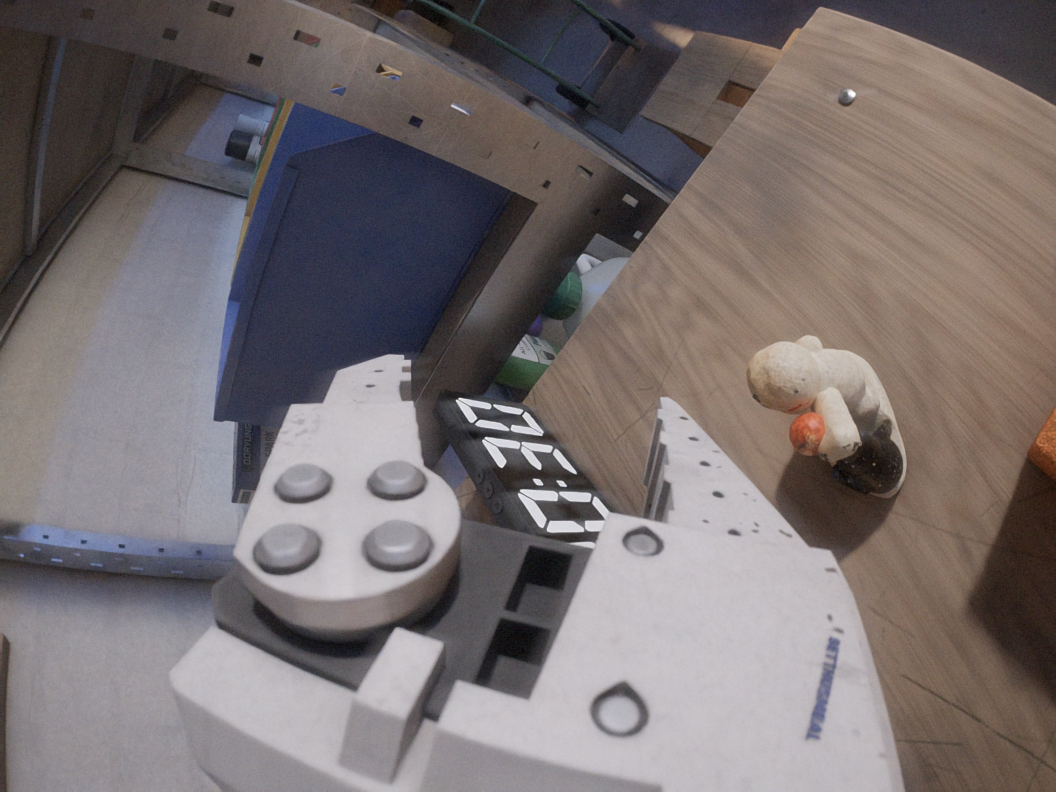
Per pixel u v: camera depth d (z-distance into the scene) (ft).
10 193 1.201
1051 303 0.341
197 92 4.093
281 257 0.826
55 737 0.727
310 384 1.053
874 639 0.452
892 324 0.496
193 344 1.934
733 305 0.681
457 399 0.887
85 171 2.036
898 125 0.488
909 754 0.376
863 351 0.523
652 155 4.621
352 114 0.616
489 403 0.936
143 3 0.385
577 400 0.910
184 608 1.208
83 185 2.078
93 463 1.305
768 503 0.230
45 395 1.317
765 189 0.653
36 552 0.934
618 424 0.824
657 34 4.740
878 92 0.508
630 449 0.796
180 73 3.575
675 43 4.509
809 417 0.404
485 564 0.169
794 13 3.355
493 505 0.707
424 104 0.643
